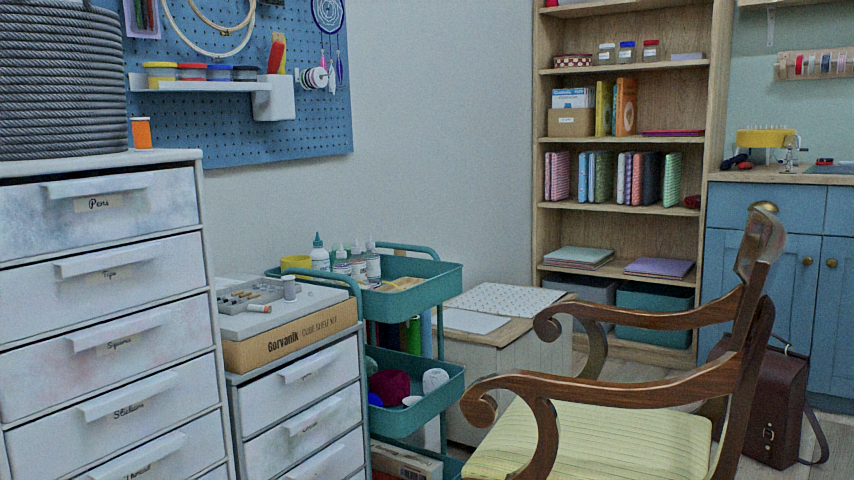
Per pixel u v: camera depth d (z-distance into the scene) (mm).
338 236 1967
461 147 2503
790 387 1995
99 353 943
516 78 2822
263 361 1201
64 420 911
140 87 1364
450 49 2372
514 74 2803
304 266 1656
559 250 3218
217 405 1130
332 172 1917
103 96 958
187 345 1066
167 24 1404
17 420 860
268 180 1716
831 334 2338
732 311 1468
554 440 1233
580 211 3253
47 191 862
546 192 3070
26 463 874
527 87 2918
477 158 2612
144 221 981
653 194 2880
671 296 3074
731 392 1106
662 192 3011
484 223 2714
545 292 2514
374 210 2098
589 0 2817
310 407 1330
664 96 2922
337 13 1832
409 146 2222
